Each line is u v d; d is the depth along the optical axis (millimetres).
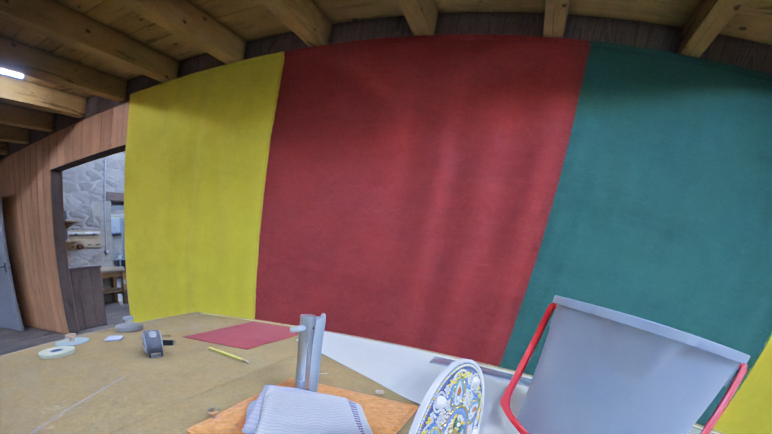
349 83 1176
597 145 1039
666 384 344
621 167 1060
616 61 751
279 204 1726
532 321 1656
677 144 889
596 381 397
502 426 559
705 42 525
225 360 698
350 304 1955
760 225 930
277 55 1136
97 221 4279
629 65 743
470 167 1305
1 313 3350
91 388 512
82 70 1153
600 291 1437
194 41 964
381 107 1222
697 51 582
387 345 957
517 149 1187
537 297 1572
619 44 693
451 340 1879
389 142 1338
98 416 435
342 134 1379
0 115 1388
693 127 813
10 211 2586
